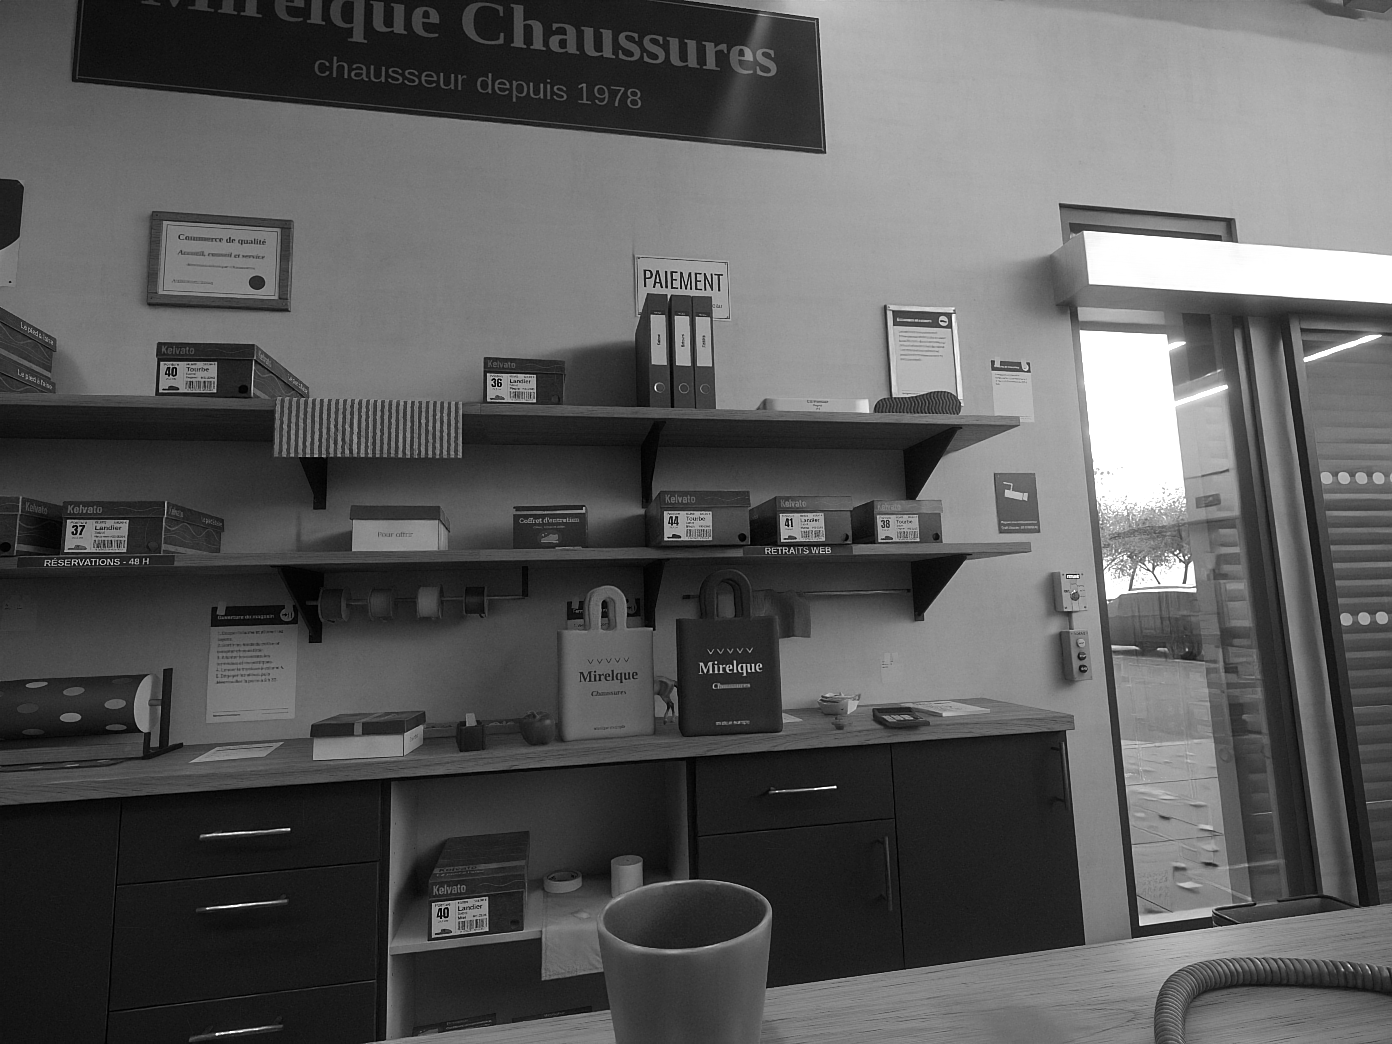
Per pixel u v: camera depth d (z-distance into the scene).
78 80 2.027
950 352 2.438
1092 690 2.390
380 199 2.150
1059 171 2.631
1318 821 2.491
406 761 1.588
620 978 0.408
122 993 1.464
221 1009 1.493
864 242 2.441
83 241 1.981
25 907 1.452
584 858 2.005
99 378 1.945
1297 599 2.591
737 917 0.479
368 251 2.124
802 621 2.118
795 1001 0.522
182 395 1.673
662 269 2.287
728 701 1.772
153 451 1.948
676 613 2.160
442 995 1.896
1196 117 2.786
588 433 2.020
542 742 1.699
